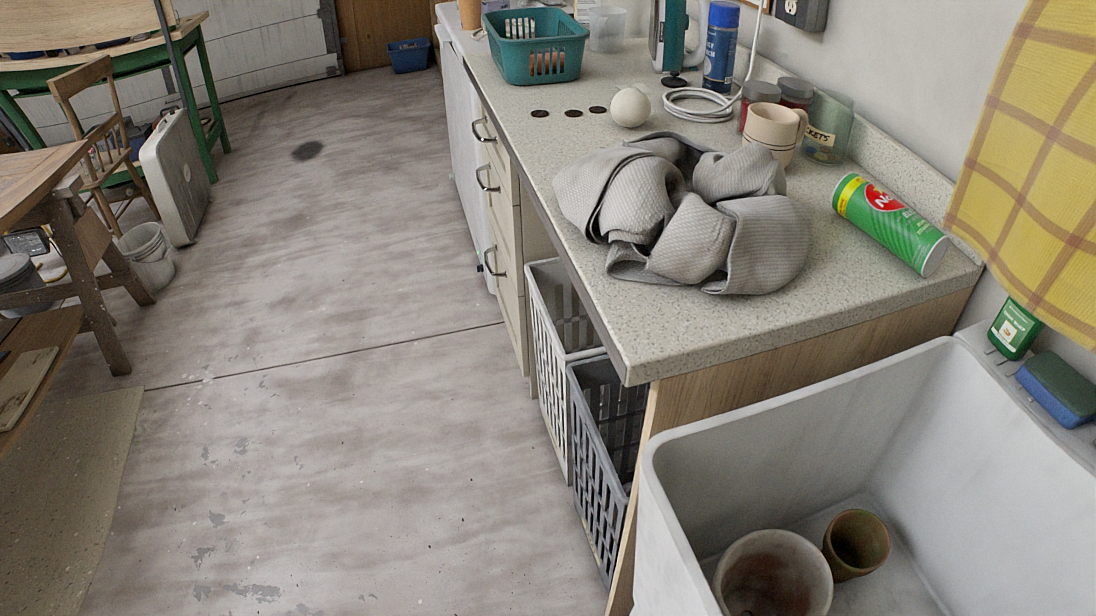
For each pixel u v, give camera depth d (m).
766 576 0.691
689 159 0.842
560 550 1.306
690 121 1.023
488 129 1.427
